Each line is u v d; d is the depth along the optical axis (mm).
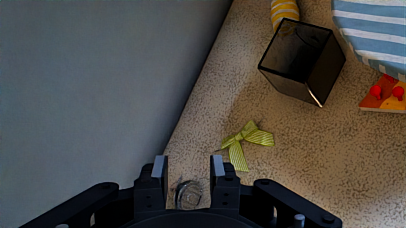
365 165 538
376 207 515
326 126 577
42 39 473
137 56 593
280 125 604
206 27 703
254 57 664
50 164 517
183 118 672
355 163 544
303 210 190
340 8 500
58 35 488
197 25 684
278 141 596
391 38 462
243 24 697
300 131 589
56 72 496
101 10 528
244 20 699
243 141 617
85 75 530
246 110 634
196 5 671
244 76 658
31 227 162
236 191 193
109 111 574
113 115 581
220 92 664
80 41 513
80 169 556
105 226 200
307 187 556
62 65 500
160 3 607
